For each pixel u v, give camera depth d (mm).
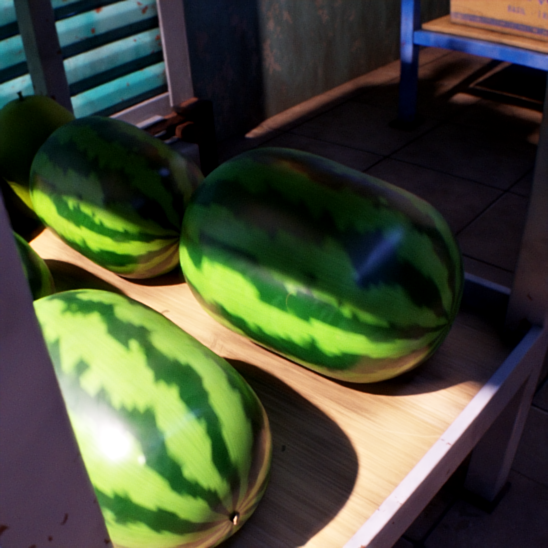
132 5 1248
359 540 451
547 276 559
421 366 616
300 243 514
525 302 591
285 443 566
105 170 681
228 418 419
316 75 1830
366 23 1889
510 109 1693
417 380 603
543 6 1282
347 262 498
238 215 540
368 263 494
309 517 507
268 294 536
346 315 505
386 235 496
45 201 738
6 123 836
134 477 400
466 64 2020
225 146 1651
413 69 1541
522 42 1332
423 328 513
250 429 430
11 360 167
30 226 919
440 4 2140
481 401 532
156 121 1394
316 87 1853
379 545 471
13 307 160
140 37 1302
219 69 1561
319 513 508
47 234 894
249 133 1700
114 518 411
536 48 1312
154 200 675
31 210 889
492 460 730
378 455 543
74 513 210
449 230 525
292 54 1721
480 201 1318
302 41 1725
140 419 406
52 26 895
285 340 553
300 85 1800
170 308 730
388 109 1747
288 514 511
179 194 686
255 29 1584
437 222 515
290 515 510
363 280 494
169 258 720
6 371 167
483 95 1788
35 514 197
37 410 180
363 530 456
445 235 515
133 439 402
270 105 1748
